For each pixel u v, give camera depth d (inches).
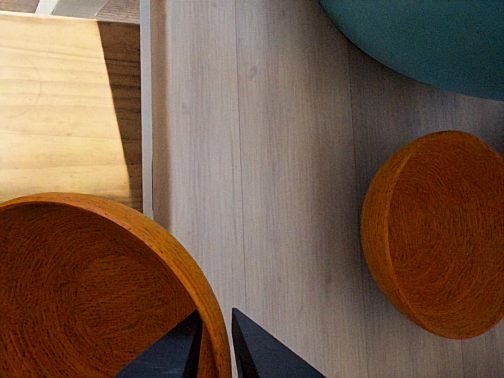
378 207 11.03
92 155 22.07
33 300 8.81
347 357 12.51
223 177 11.61
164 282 8.31
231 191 11.66
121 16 42.42
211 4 11.98
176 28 11.52
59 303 8.94
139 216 6.80
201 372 7.71
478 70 9.60
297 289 12.12
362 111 13.59
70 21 22.31
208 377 7.49
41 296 8.85
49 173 21.22
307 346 12.06
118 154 22.57
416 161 13.04
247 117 12.06
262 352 6.00
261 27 12.51
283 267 12.02
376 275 11.26
